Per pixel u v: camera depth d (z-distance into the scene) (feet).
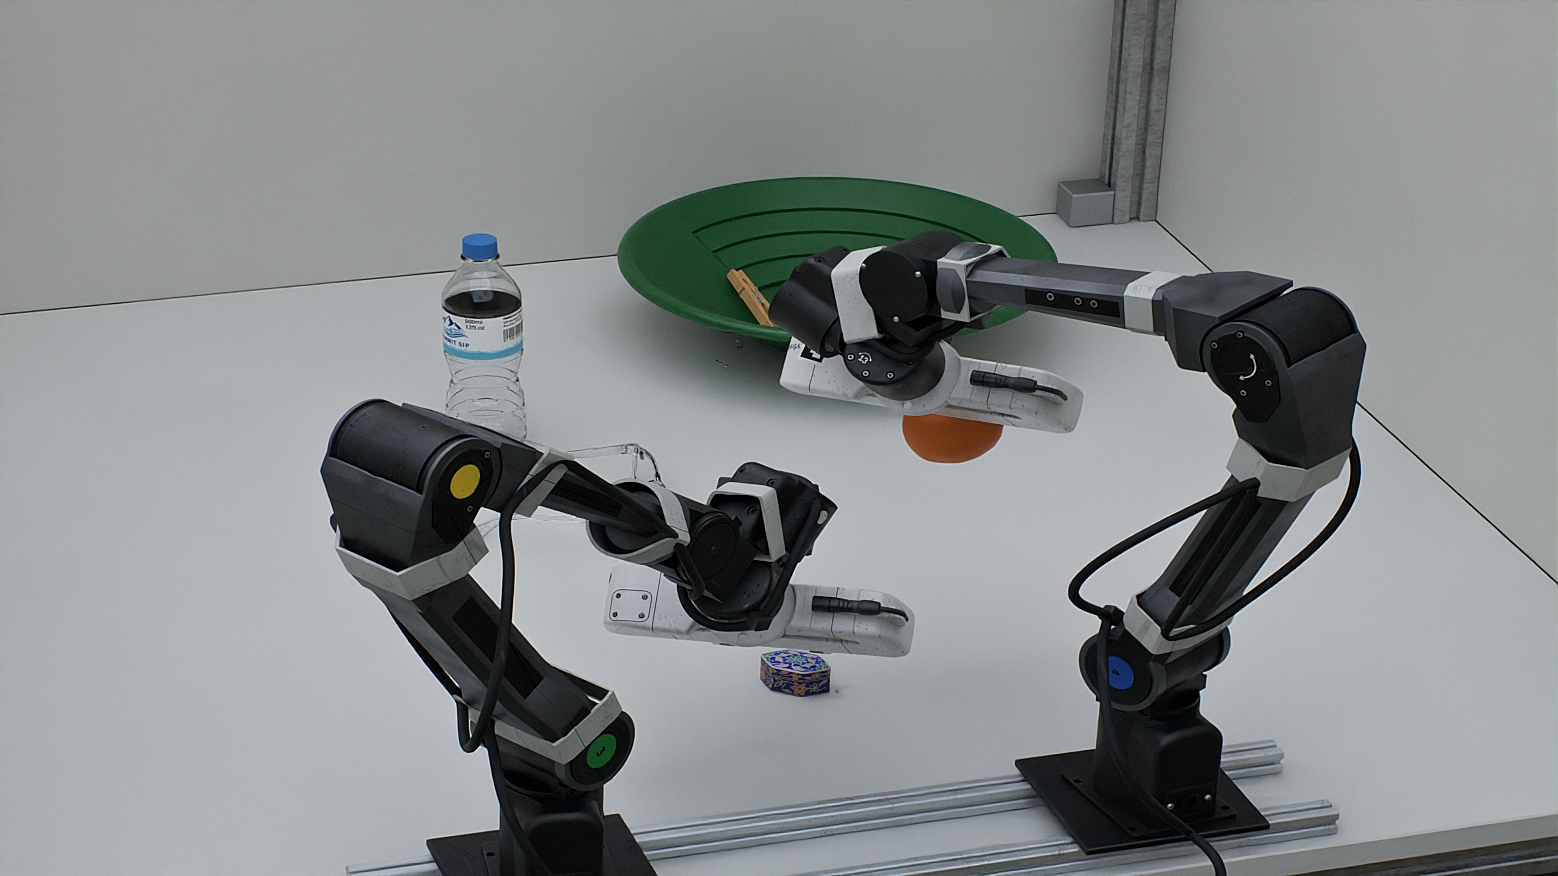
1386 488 11.008
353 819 9.340
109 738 9.631
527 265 12.163
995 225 11.925
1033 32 12.302
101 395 11.284
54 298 11.767
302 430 11.127
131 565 10.404
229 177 11.744
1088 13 12.326
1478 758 9.738
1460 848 9.491
